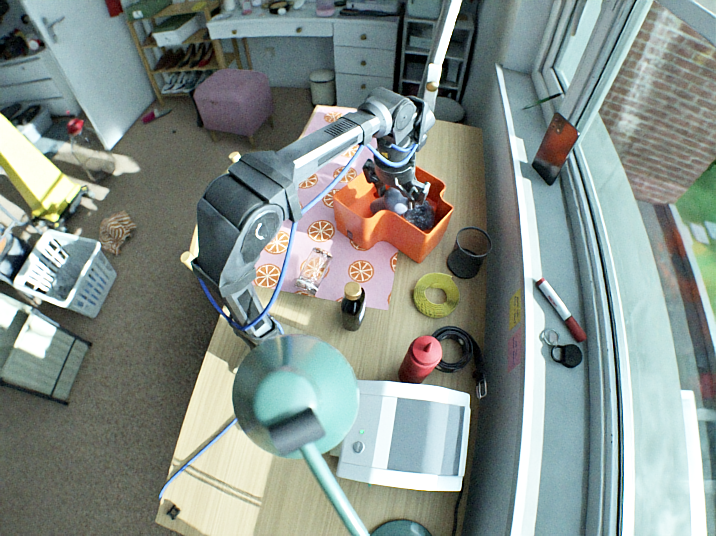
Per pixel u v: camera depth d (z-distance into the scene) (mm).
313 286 726
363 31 1676
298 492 561
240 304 438
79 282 1325
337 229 861
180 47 2258
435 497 556
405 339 725
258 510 538
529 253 622
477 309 760
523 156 768
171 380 1366
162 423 1263
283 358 265
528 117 861
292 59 2328
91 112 1917
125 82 2156
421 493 561
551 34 825
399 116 469
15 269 1550
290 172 365
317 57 2287
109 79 1987
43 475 1069
